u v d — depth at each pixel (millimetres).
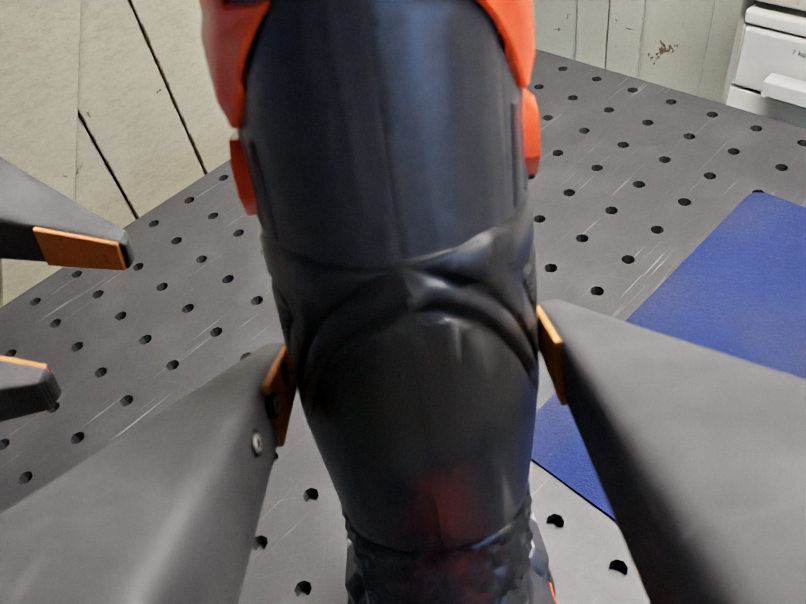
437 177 91
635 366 97
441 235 95
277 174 96
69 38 836
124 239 167
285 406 125
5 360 139
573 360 105
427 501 118
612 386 92
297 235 99
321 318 104
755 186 692
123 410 618
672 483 69
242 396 111
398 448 110
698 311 593
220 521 87
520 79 98
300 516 522
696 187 704
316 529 513
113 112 939
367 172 89
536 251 676
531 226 112
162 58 947
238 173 105
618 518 88
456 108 89
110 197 999
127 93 939
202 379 629
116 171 985
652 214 687
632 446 79
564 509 495
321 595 479
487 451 114
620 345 105
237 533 93
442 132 89
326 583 484
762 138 741
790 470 67
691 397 85
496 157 96
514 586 143
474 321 104
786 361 546
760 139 741
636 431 80
